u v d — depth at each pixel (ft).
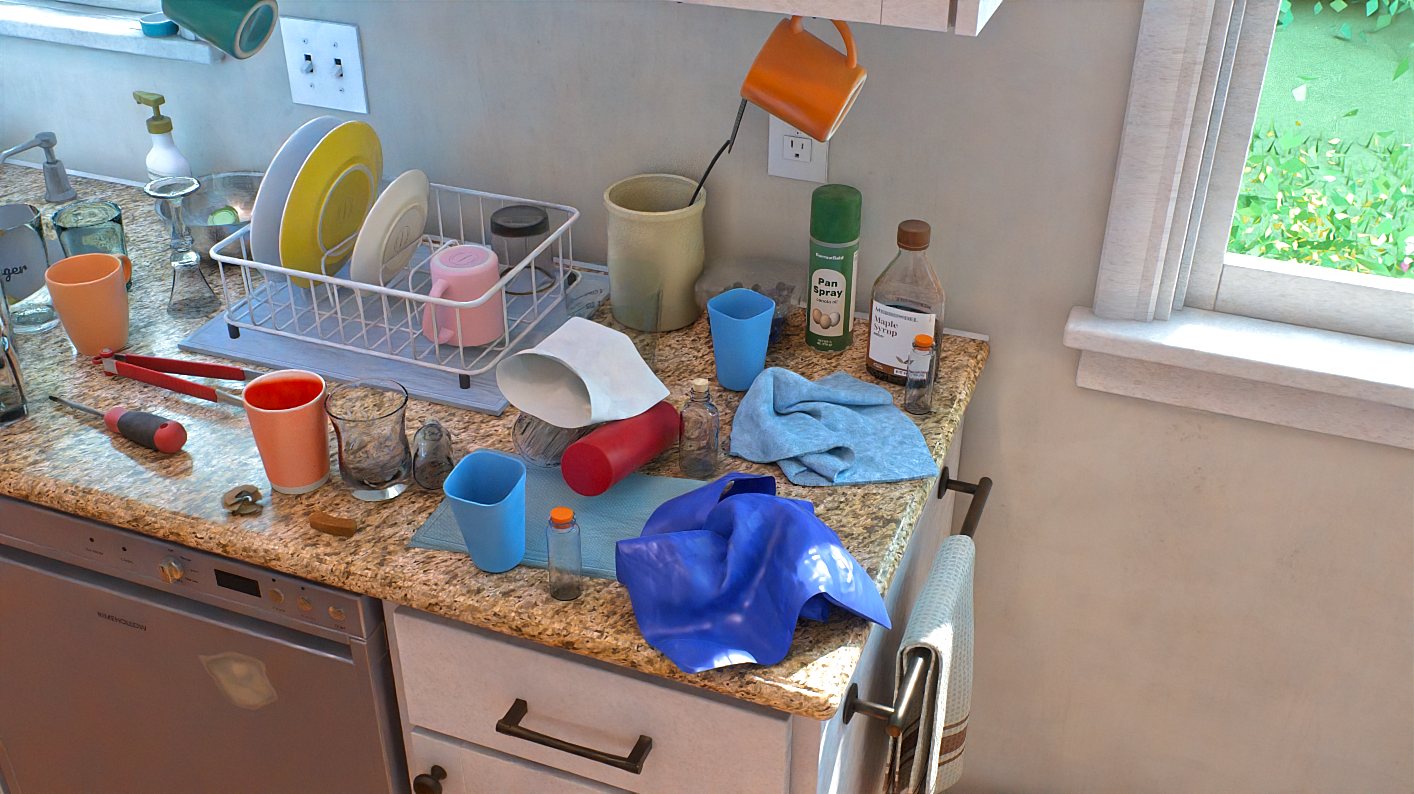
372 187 5.525
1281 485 5.239
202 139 6.371
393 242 5.314
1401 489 5.071
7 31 6.348
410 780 4.804
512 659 4.187
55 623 5.009
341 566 4.206
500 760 4.457
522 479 3.999
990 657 6.168
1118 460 5.443
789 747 3.984
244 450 4.714
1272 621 5.545
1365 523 5.189
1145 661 5.869
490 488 4.163
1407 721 5.543
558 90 5.550
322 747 4.774
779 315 5.226
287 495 4.492
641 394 4.565
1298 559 5.366
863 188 5.270
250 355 5.222
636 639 3.912
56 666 5.151
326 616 4.407
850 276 5.147
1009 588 5.942
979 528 5.846
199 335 5.351
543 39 5.461
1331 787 5.837
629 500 4.460
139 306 5.602
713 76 5.270
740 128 5.336
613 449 4.240
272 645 4.590
